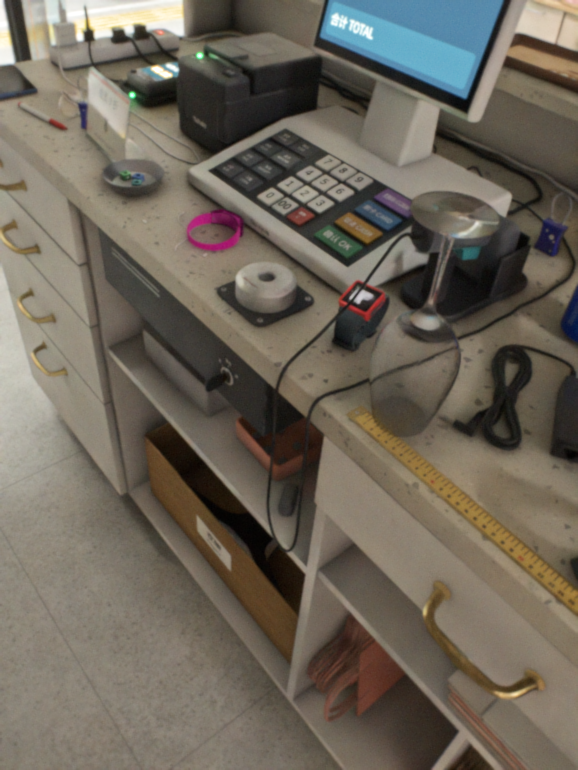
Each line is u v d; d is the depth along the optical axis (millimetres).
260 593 1226
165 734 1256
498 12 727
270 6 1429
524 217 975
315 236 830
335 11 892
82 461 1724
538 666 563
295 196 885
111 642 1380
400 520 641
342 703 1157
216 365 832
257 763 1229
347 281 780
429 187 882
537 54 994
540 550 555
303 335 743
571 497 598
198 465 1595
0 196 1315
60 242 1127
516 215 978
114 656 1359
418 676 795
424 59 809
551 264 885
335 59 913
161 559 1531
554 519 579
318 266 809
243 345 744
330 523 827
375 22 849
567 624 509
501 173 1079
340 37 896
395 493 624
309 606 963
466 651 643
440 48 789
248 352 741
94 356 1243
